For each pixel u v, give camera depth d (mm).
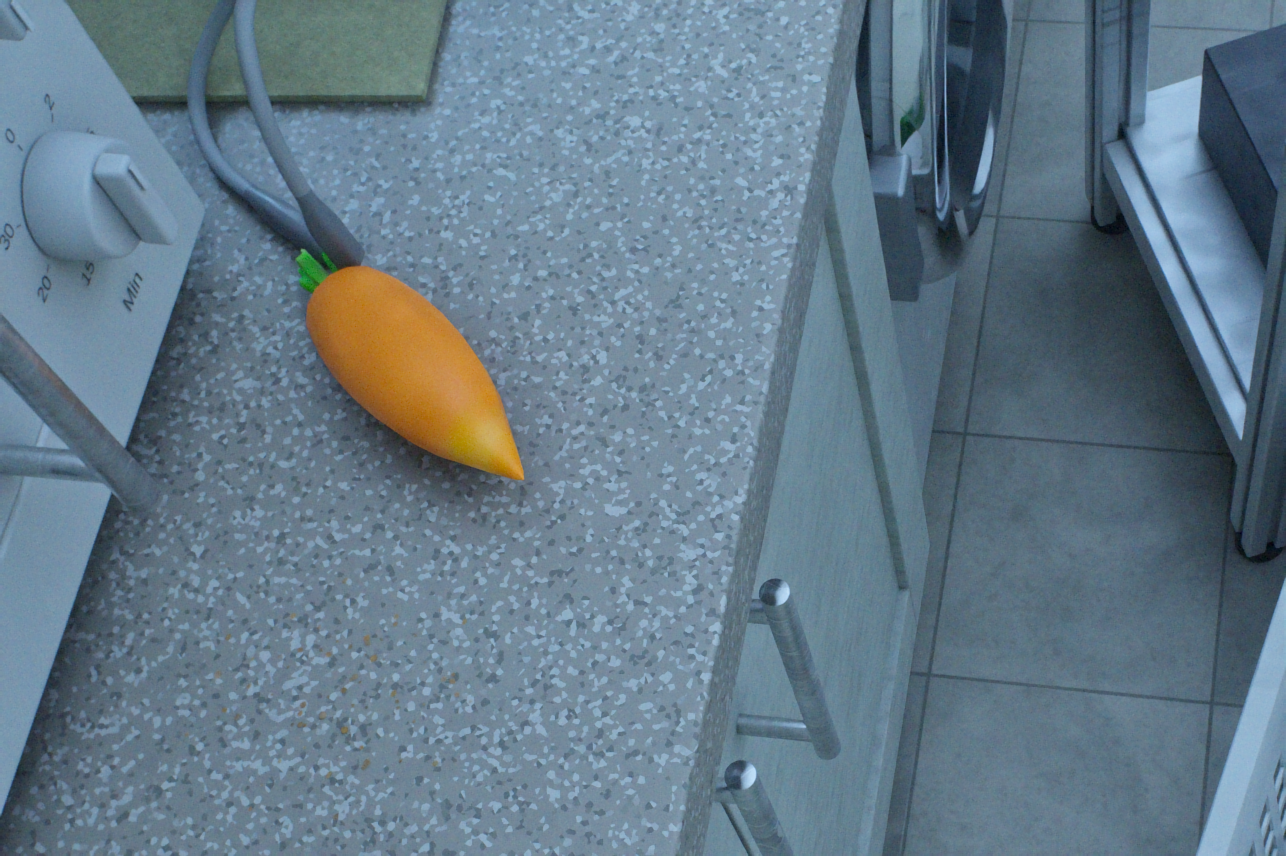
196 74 744
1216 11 1844
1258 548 1575
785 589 727
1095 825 1529
